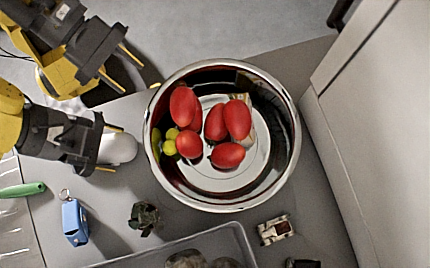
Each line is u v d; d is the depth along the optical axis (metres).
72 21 0.488
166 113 0.670
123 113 0.709
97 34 0.528
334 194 0.655
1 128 0.443
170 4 1.816
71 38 0.513
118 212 0.656
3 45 1.736
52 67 0.948
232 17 1.803
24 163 0.674
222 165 0.641
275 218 0.662
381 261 0.516
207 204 0.577
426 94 0.315
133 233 0.646
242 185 0.677
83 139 0.449
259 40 1.771
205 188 0.673
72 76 1.006
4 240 0.623
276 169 0.634
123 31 0.549
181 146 0.606
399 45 0.335
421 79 0.316
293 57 0.755
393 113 0.389
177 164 0.684
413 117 0.350
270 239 0.631
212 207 0.576
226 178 0.679
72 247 0.633
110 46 0.540
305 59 0.754
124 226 0.649
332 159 0.617
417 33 0.298
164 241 0.644
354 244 0.618
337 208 0.670
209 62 0.645
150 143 0.603
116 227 0.648
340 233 0.656
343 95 0.503
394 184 0.428
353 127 0.503
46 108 0.520
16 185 0.657
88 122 0.583
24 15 0.440
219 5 1.822
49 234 0.637
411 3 0.289
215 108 0.664
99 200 0.661
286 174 0.594
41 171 0.671
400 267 0.453
